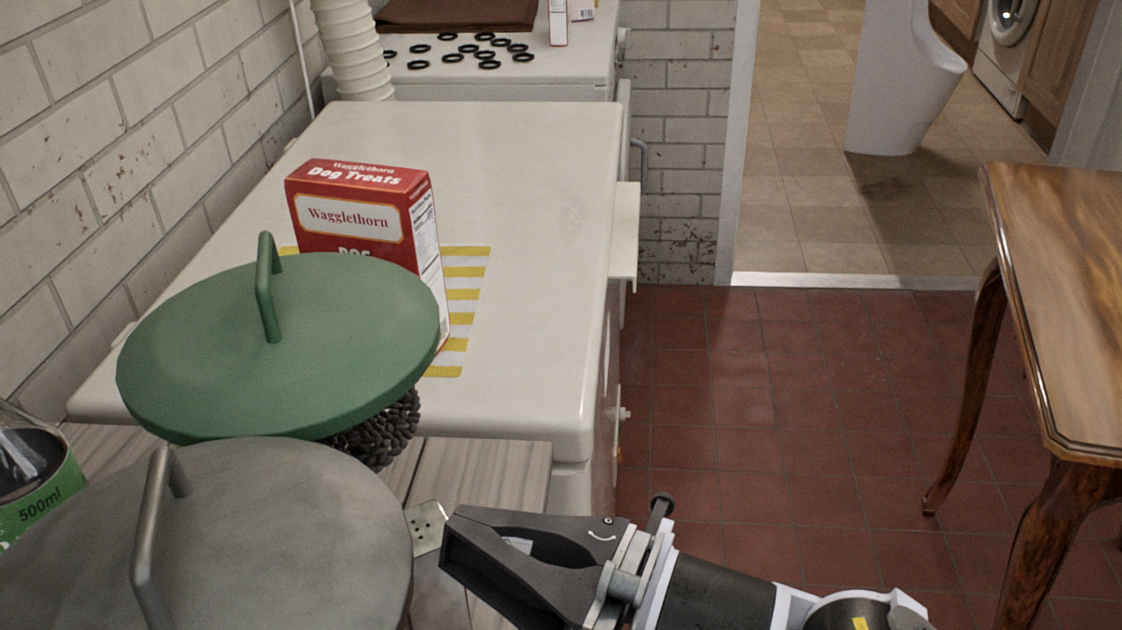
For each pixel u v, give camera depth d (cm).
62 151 93.8
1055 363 97.6
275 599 35.4
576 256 102.8
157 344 51.3
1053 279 112.0
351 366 49.5
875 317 238.5
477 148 130.2
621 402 211.5
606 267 101.8
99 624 34.2
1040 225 123.9
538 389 82.3
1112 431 88.2
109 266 102.6
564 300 95.0
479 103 145.9
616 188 121.5
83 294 98.0
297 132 156.6
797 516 179.7
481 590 38.7
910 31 295.9
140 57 107.7
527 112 141.9
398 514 41.3
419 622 50.5
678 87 219.8
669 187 236.5
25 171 88.3
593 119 138.5
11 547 40.1
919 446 196.0
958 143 333.6
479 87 159.6
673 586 35.9
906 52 300.4
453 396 81.8
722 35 211.2
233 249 106.5
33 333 90.1
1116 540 172.3
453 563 40.0
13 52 86.2
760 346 228.9
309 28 160.7
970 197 296.1
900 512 179.9
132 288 107.4
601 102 144.7
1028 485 185.2
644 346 230.3
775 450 196.1
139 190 108.3
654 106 223.3
